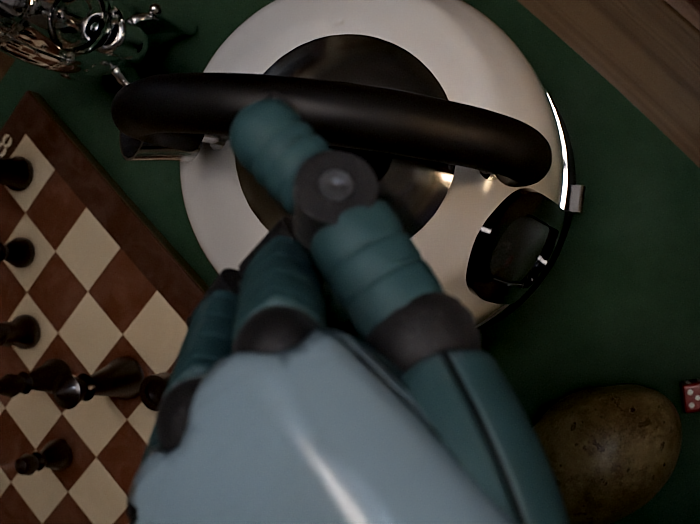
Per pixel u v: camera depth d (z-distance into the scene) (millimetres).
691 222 393
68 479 520
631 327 405
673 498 396
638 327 403
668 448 348
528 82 305
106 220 506
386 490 93
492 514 94
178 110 208
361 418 97
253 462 98
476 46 287
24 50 383
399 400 102
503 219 285
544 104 315
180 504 104
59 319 521
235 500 99
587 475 345
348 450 95
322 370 101
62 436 522
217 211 307
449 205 279
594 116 411
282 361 102
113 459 506
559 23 417
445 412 103
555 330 419
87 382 451
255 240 298
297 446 96
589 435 350
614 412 352
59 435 523
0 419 543
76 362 516
